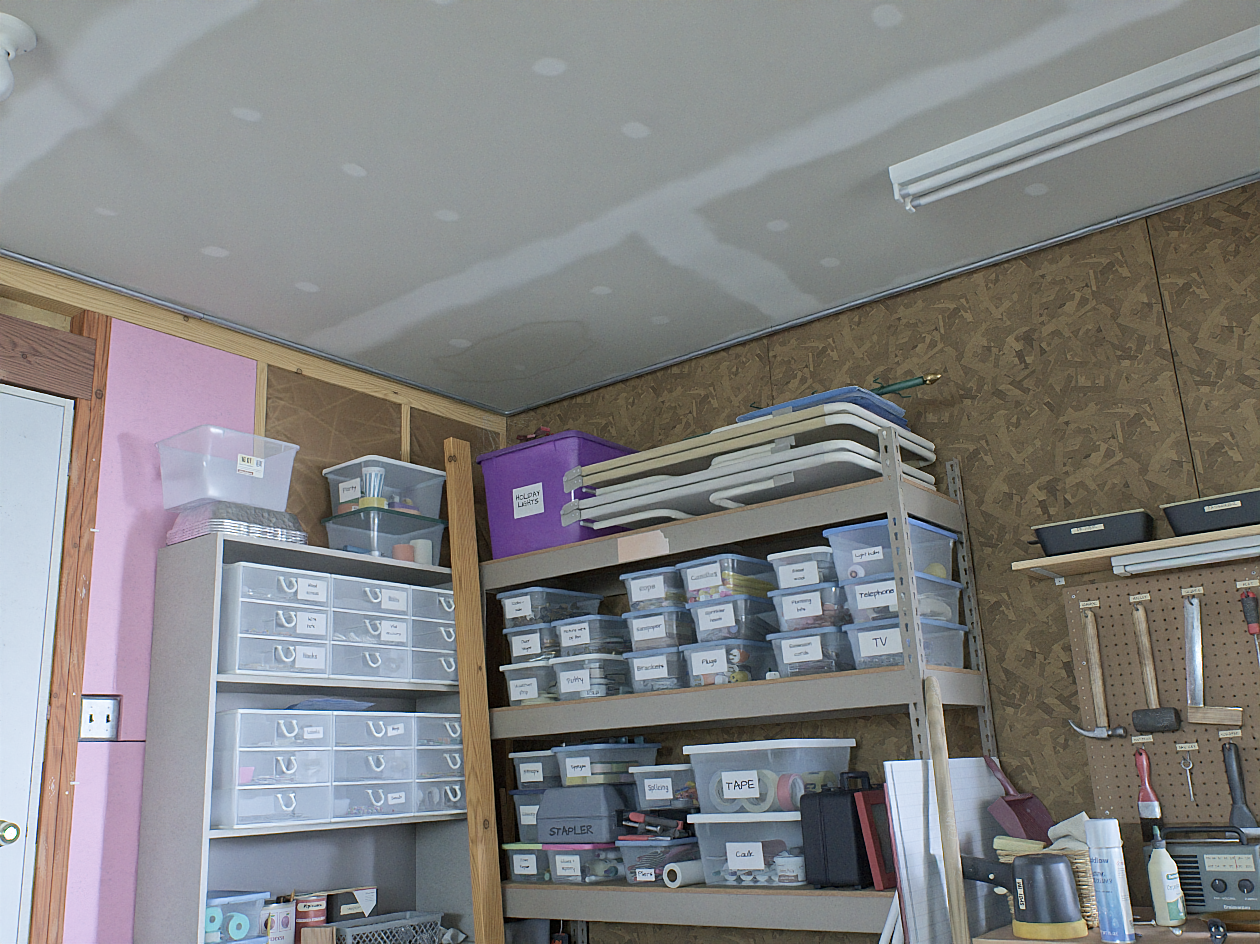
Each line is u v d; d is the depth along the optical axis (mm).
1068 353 3148
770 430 2941
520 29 2196
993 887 2768
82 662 2944
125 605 3072
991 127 2617
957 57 2351
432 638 3512
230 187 2711
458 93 2389
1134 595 2901
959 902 2410
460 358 3865
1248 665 2712
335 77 2314
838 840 2795
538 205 2869
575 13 2158
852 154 2704
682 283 3365
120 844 2930
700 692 3120
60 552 2969
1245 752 2682
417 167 2666
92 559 3025
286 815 2957
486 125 2510
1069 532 2864
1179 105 2435
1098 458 3045
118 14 2095
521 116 2483
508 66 2308
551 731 3425
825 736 3390
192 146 2532
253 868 3203
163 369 3313
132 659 3056
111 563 3064
